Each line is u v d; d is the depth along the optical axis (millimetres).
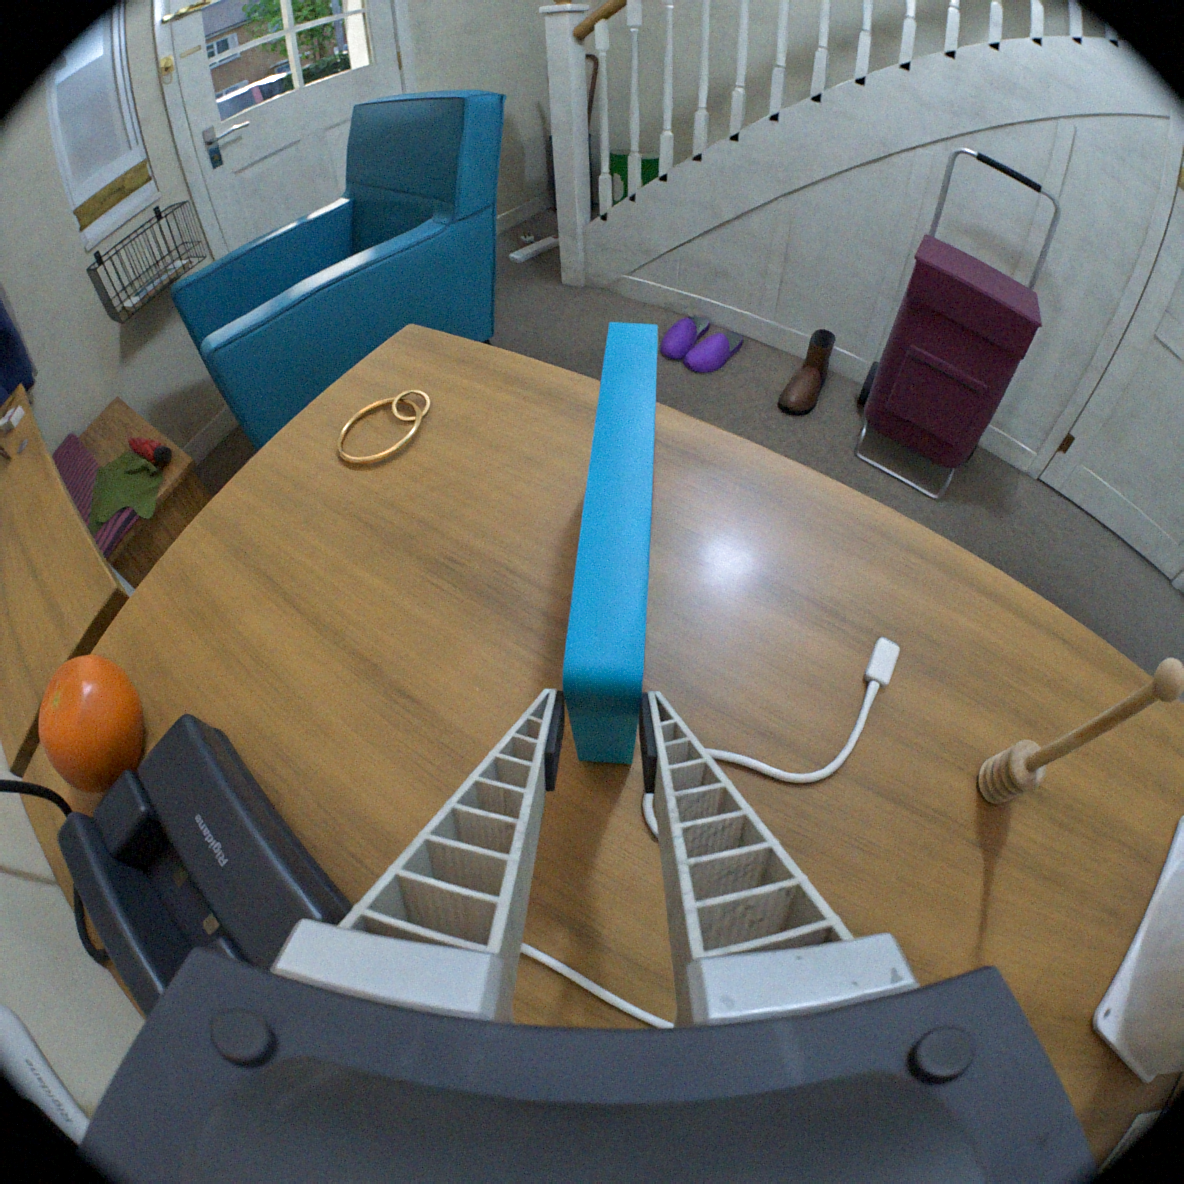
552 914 170
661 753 112
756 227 1435
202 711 206
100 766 158
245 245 1006
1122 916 137
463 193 875
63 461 985
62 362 908
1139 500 1200
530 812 91
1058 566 1297
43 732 144
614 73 1778
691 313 1833
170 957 122
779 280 1544
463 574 239
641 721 135
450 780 194
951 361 1089
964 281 913
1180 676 87
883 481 1447
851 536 245
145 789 154
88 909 112
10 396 437
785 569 237
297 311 801
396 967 51
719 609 228
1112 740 184
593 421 284
